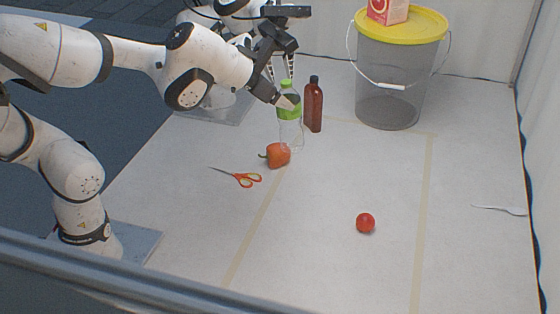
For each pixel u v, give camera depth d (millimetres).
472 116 1880
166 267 1305
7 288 317
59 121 3335
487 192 1537
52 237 1251
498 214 1460
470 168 1631
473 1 1932
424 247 1359
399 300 1222
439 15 1694
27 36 785
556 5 1628
